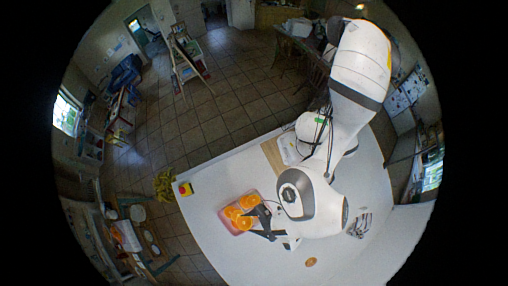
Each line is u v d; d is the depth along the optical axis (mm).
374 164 650
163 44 2874
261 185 654
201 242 548
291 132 723
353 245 464
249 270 484
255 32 2650
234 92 1896
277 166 670
